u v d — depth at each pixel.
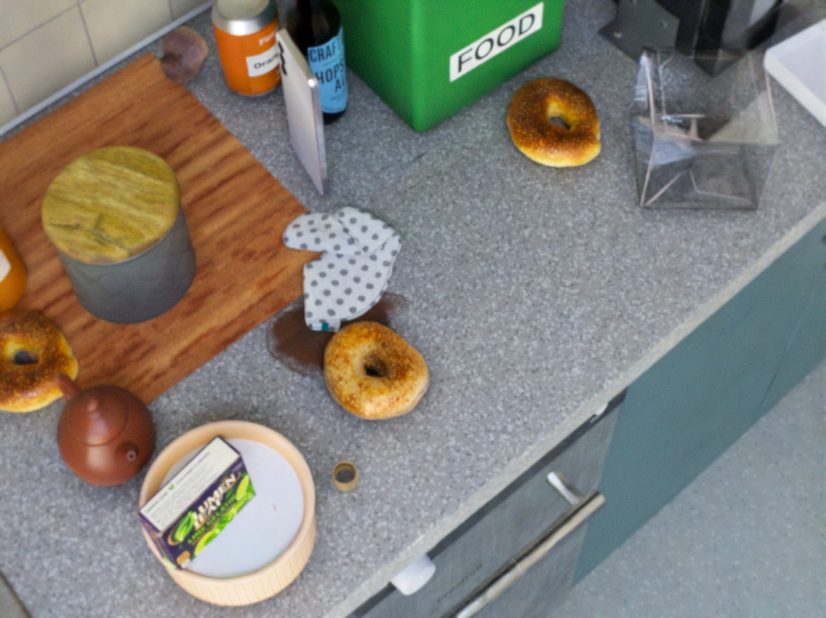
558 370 1.119
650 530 1.997
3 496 1.062
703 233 1.195
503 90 1.296
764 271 1.377
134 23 1.315
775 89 1.292
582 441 1.282
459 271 1.177
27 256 1.196
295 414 1.101
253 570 0.964
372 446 1.083
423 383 1.087
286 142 1.265
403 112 1.259
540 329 1.142
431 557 1.179
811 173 1.232
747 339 1.535
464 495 1.056
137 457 1.028
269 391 1.113
